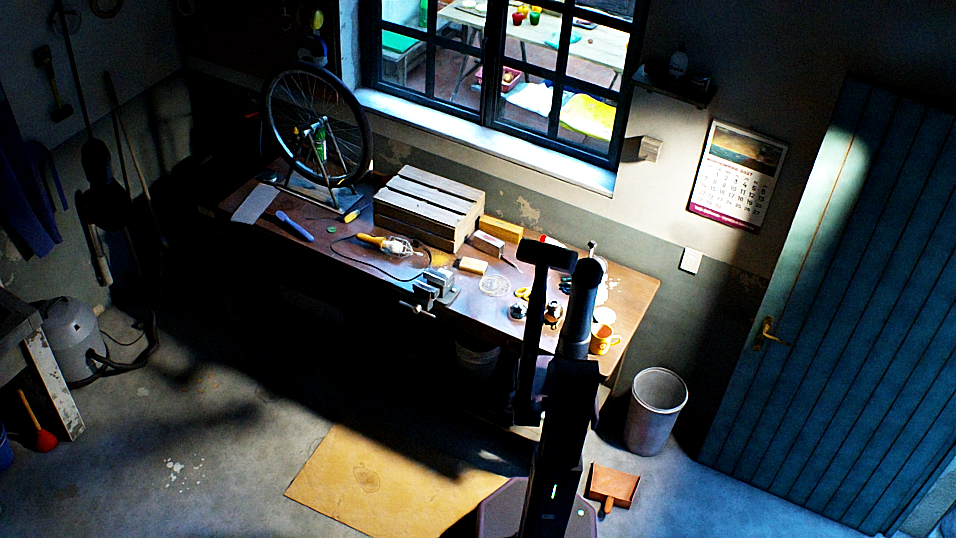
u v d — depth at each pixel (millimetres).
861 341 3088
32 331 3244
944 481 3405
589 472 3893
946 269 2729
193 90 4385
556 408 2608
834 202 2808
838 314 3071
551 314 3320
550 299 3478
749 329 3535
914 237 2725
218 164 4497
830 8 2569
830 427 3420
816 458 3565
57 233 3735
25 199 3542
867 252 2854
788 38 2705
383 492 3724
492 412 3871
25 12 3237
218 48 4059
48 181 3725
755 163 3047
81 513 3486
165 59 4153
